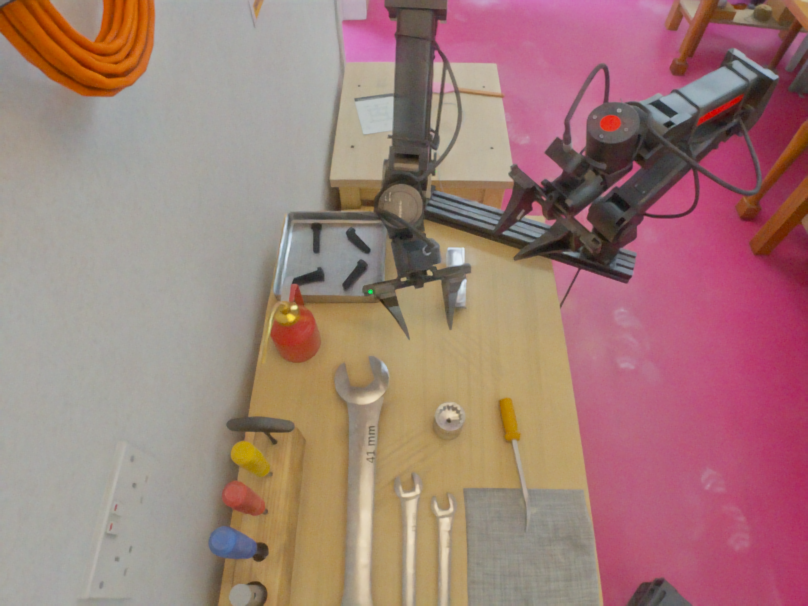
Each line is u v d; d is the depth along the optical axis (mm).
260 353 850
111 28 399
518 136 2306
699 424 1581
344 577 661
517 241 942
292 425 629
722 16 2524
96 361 443
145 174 524
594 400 1633
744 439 1551
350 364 838
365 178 1574
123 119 477
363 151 1640
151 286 543
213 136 709
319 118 1539
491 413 791
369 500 713
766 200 2099
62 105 385
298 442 715
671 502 1457
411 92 681
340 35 1866
